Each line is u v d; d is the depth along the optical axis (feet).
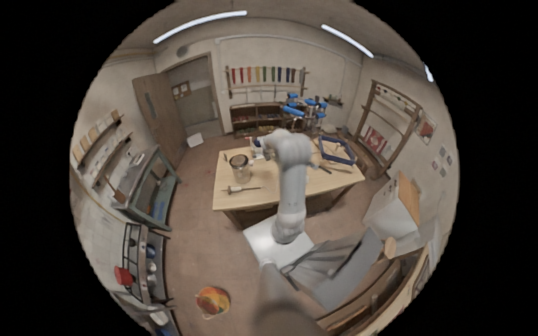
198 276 2.715
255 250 1.566
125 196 1.750
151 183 4.579
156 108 3.889
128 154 2.701
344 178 2.648
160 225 3.206
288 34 3.197
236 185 2.577
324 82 6.331
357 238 0.633
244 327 1.287
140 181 2.578
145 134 3.977
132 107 2.354
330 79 6.050
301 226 1.218
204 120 11.605
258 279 2.897
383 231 2.749
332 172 2.797
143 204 3.621
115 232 1.216
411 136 2.676
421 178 2.189
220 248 3.653
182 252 3.282
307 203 4.246
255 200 2.324
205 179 5.947
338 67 5.010
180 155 7.179
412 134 2.530
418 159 2.386
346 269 0.440
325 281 0.420
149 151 3.388
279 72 5.224
